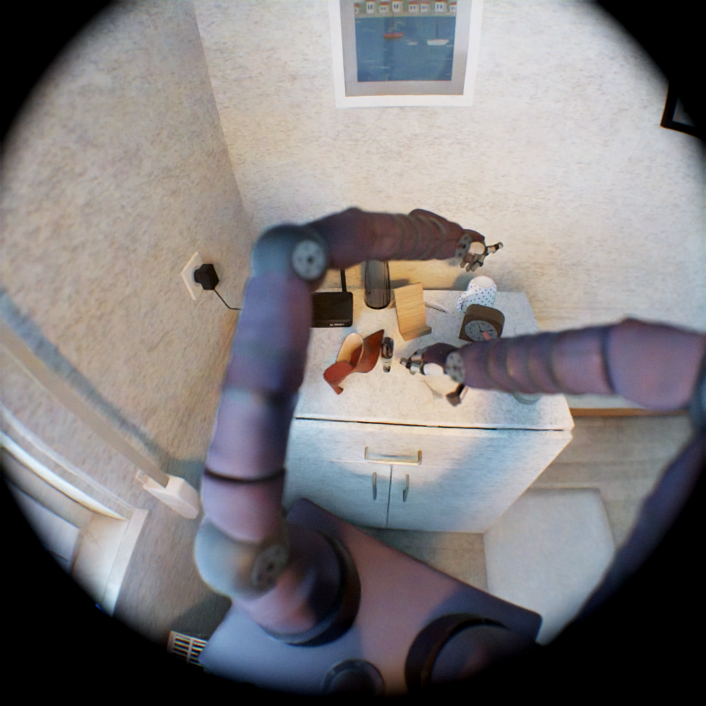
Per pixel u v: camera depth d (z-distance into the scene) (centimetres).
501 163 89.9
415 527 128.9
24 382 38.8
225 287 97.1
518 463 80.6
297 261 38.3
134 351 61.0
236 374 37.0
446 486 94.5
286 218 108.6
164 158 67.1
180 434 75.8
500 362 42.1
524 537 131.1
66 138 43.3
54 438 43.1
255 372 36.5
